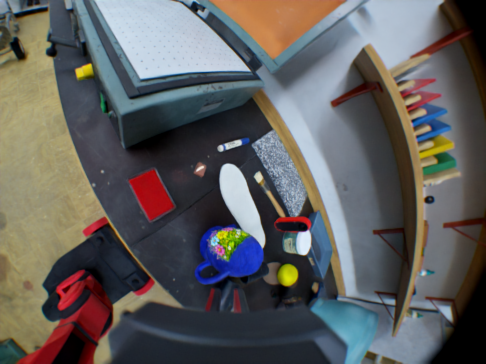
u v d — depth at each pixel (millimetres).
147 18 241
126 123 191
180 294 241
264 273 303
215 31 367
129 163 282
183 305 233
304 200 514
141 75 187
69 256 573
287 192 466
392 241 299
